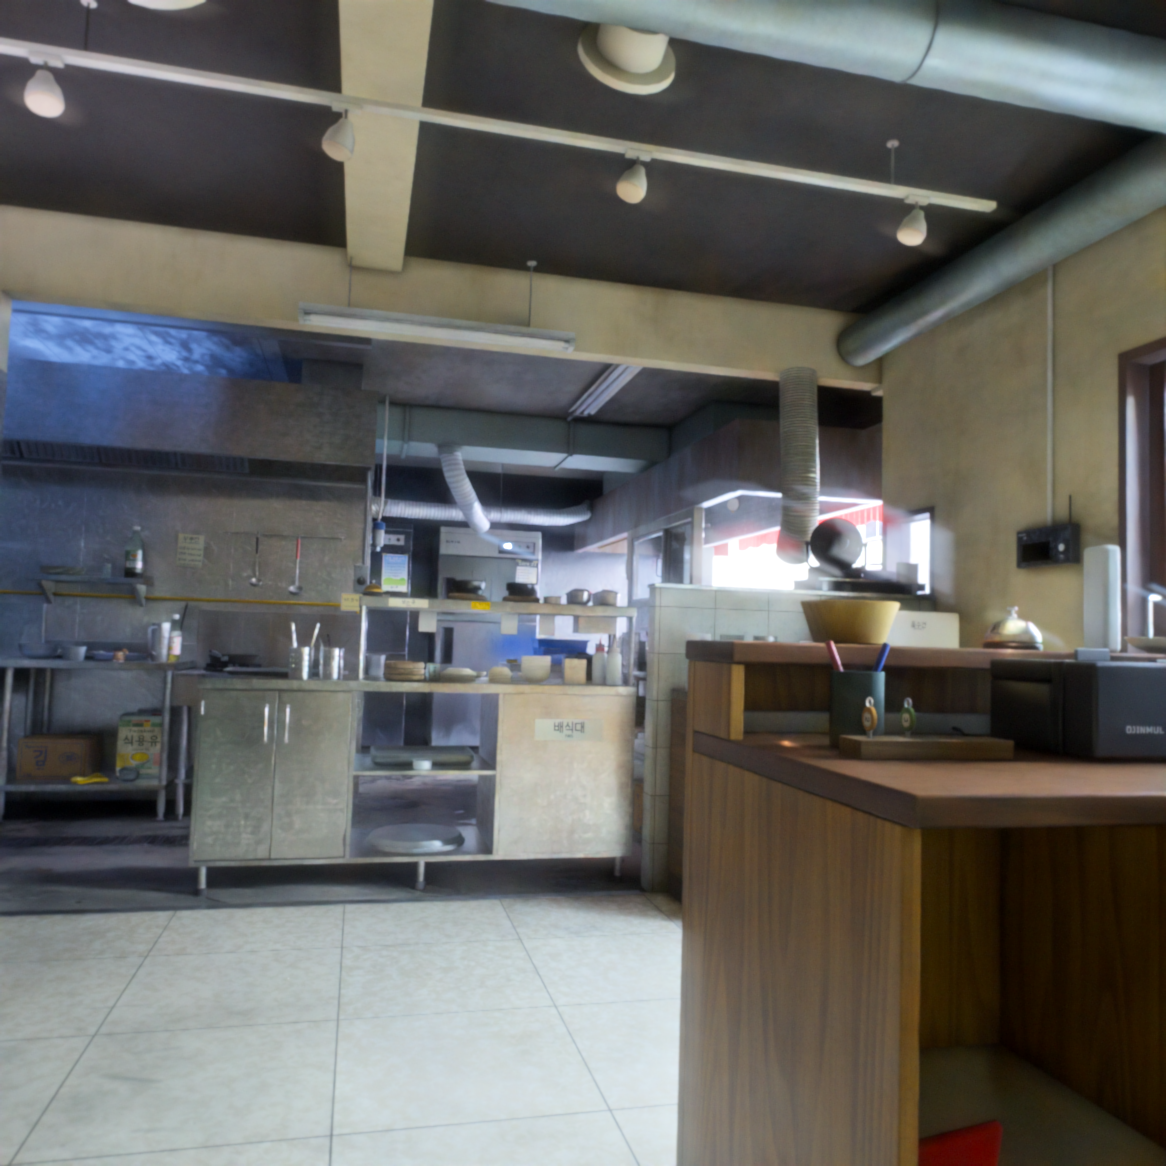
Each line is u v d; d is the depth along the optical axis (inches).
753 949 43.65
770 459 204.64
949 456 167.48
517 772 155.11
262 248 162.90
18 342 207.39
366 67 107.78
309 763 146.92
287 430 200.57
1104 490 131.94
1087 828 50.41
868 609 51.05
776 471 204.83
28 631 215.81
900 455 182.91
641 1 84.14
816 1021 37.55
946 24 89.46
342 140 106.65
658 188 140.75
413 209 150.28
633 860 176.07
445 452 252.96
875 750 41.37
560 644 273.58
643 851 157.23
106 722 220.51
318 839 146.64
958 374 166.01
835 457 208.47
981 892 56.70
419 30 100.89
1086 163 129.71
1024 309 149.93
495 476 351.59
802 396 181.80
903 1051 31.89
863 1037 34.12
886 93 114.89
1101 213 122.86
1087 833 50.40
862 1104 33.98
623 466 276.54
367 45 103.75
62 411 190.17
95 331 197.88
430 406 253.38
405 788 250.25
